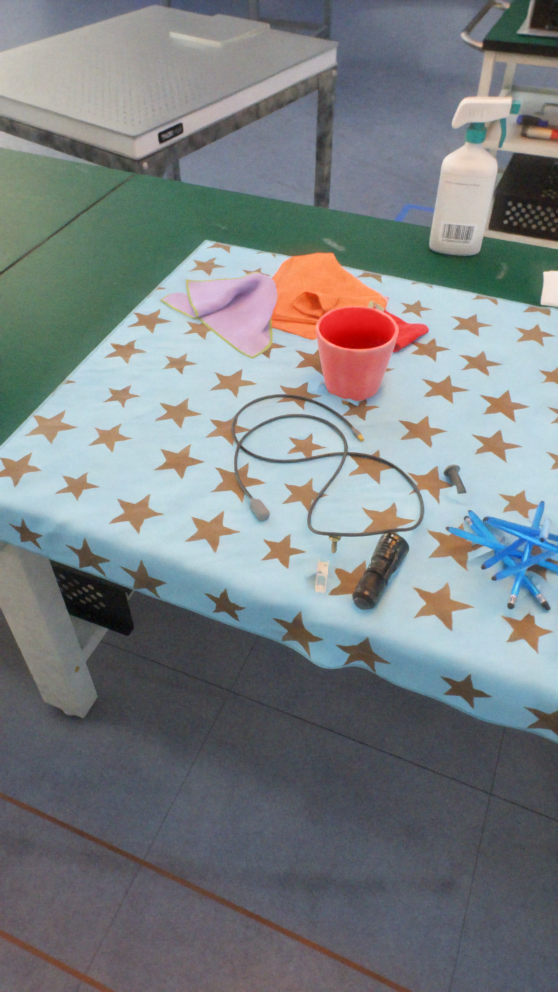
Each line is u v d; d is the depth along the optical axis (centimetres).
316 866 134.5
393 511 87.0
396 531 80.4
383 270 126.8
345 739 151.3
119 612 144.4
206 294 120.2
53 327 114.9
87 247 133.0
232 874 133.6
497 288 122.4
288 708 156.2
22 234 136.4
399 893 131.4
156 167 182.7
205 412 100.1
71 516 86.5
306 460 93.0
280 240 134.6
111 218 140.9
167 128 180.3
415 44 489.5
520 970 123.5
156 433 97.1
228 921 128.5
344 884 132.4
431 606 77.4
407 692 158.7
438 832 138.6
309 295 117.8
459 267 127.3
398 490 89.5
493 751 149.5
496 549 80.0
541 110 260.1
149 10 248.9
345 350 93.9
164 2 383.1
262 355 109.4
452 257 129.8
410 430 97.3
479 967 123.7
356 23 525.2
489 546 79.9
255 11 368.4
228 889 131.9
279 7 556.3
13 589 123.0
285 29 516.1
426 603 77.7
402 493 89.1
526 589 78.3
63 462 93.2
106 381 105.0
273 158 361.4
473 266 127.5
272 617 79.9
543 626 75.7
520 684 71.5
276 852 136.2
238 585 79.8
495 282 123.7
